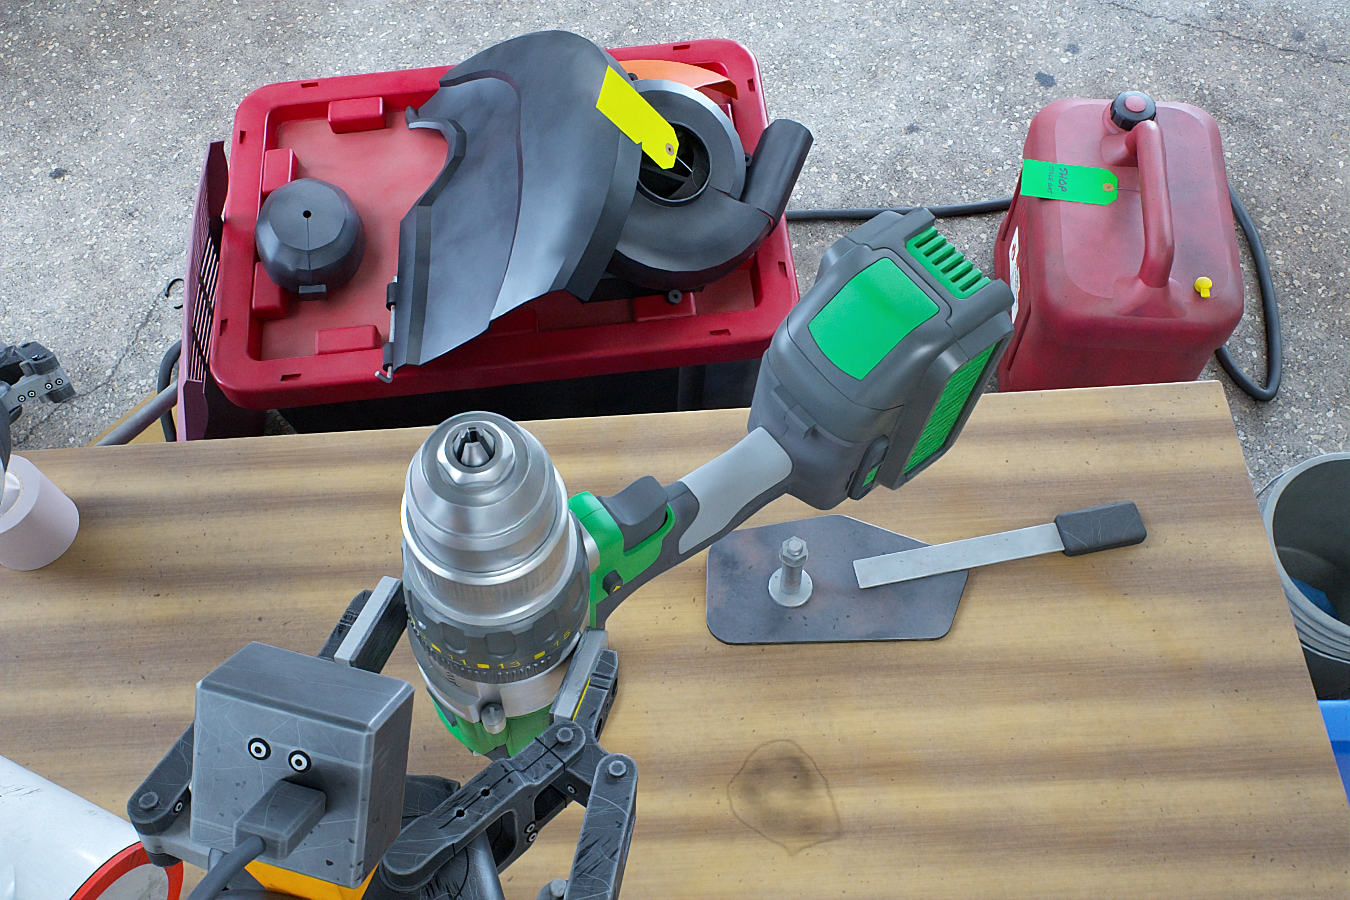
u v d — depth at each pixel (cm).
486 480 29.7
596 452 78.2
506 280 130.4
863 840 66.0
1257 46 207.7
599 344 138.6
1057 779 67.2
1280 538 161.5
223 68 215.2
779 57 211.0
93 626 73.8
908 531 74.6
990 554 72.9
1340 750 126.0
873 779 67.6
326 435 79.6
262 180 152.9
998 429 77.8
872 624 71.4
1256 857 64.8
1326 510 153.9
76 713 71.3
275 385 137.7
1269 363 177.0
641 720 69.7
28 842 45.3
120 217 199.8
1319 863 64.5
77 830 46.3
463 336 132.5
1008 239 179.5
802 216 192.5
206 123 209.0
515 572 32.0
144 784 34.1
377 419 152.1
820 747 68.5
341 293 146.9
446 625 34.4
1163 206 146.2
